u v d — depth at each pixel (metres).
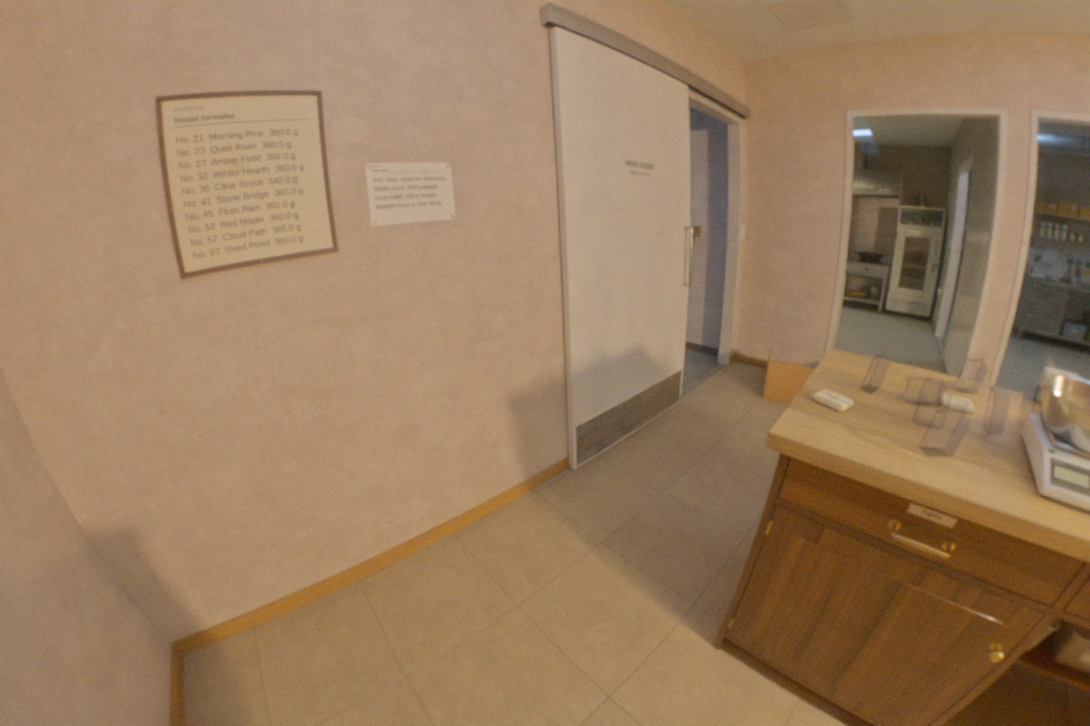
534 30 1.250
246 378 0.924
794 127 2.320
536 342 1.627
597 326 1.793
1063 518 0.292
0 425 0.429
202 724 0.636
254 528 0.993
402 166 1.090
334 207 0.990
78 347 0.607
